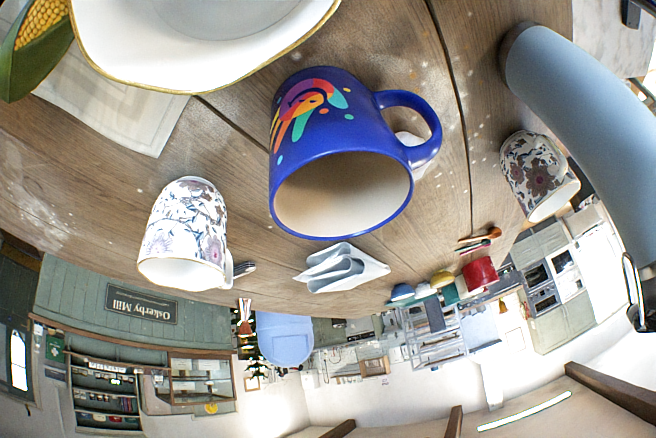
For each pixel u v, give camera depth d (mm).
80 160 133
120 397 1552
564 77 76
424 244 476
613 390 706
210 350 1583
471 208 376
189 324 1557
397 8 106
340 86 122
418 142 184
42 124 76
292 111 116
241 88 144
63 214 175
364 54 137
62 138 102
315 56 134
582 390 1363
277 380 4148
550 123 110
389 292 840
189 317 1587
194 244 162
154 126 144
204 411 2684
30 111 55
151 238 149
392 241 430
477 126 209
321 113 105
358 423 3900
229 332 1866
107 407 1347
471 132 216
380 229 378
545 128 211
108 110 111
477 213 396
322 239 156
